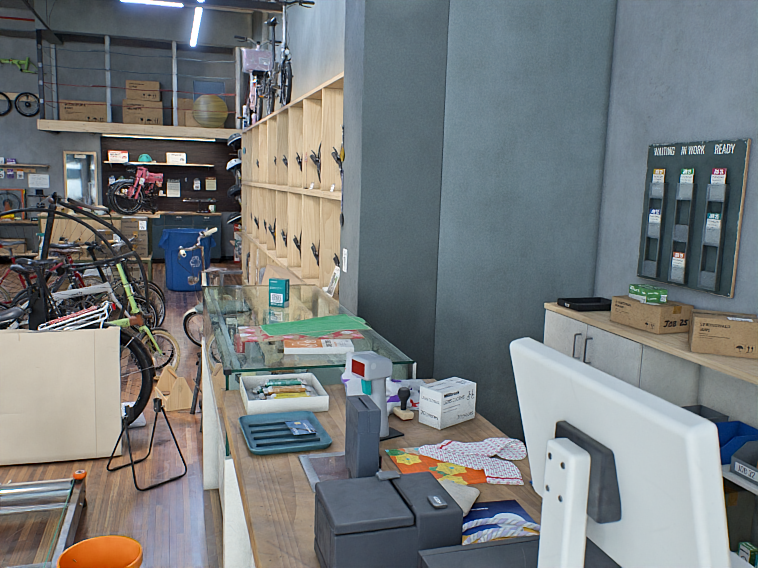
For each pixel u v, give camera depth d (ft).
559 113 11.903
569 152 12.079
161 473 11.555
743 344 8.572
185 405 14.758
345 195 12.018
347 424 3.934
